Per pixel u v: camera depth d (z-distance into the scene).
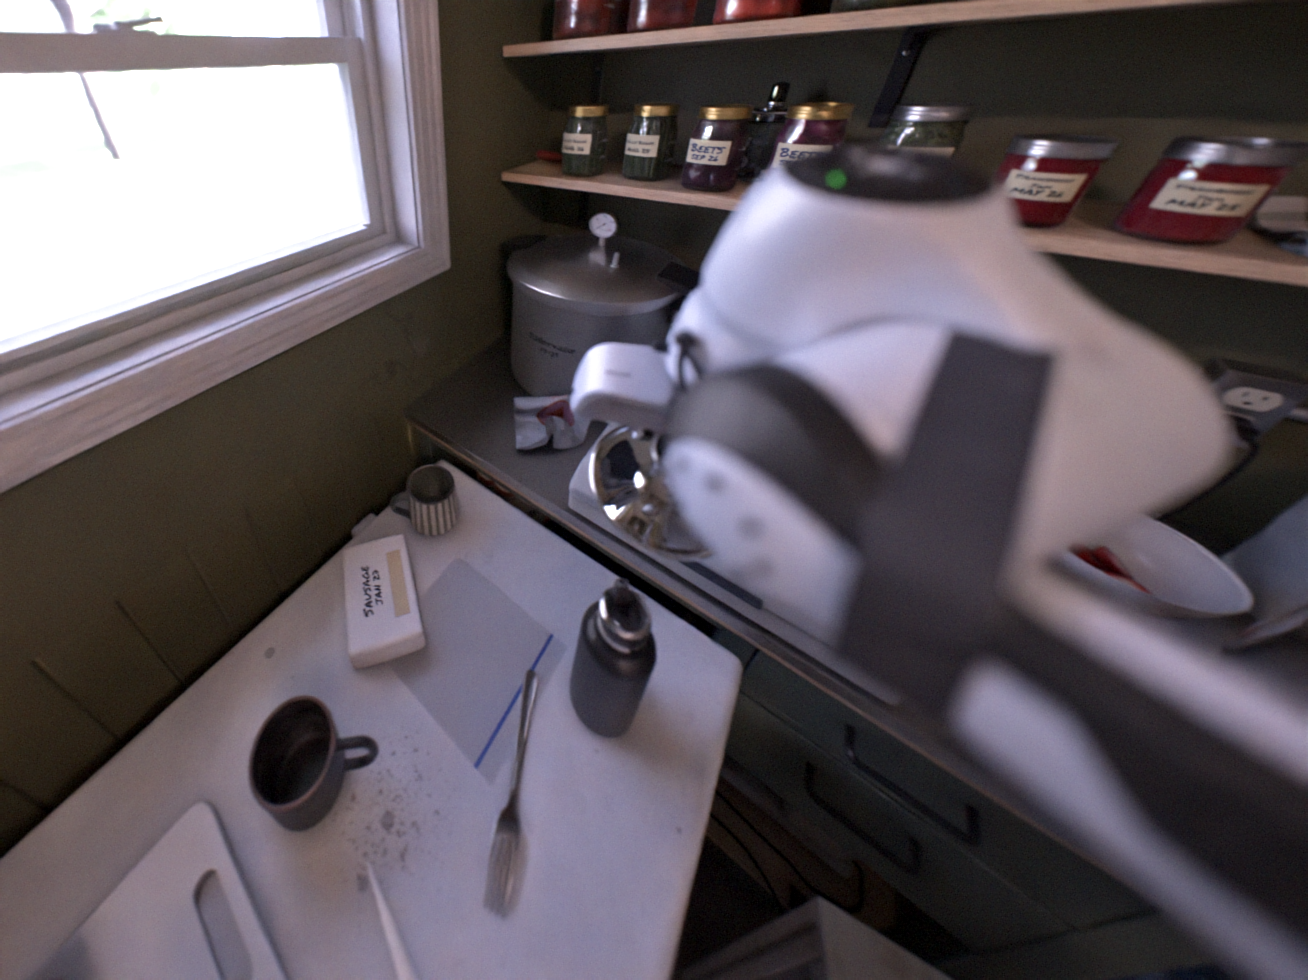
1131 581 0.548
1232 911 0.082
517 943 0.379
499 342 1.128
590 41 0.698
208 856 0.421
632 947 0.374
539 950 0.375
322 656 0.575
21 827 0.572
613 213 0.831
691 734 0.490
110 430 0.495
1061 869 0.435
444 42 0.719
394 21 0.646
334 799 0.445
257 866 0.423
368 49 0.684
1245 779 0.078
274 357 0.652
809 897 0.785
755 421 0.154
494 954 0.375
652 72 0.847
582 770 0.470
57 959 0.375
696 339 0.276
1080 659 0.095
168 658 0.668
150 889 0.405
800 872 0.809
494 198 0.955
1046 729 0.099
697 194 0.684
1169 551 0.548
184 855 0.422
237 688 0.549
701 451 0.168
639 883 0.403
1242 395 0.531
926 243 0.167
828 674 0.494
